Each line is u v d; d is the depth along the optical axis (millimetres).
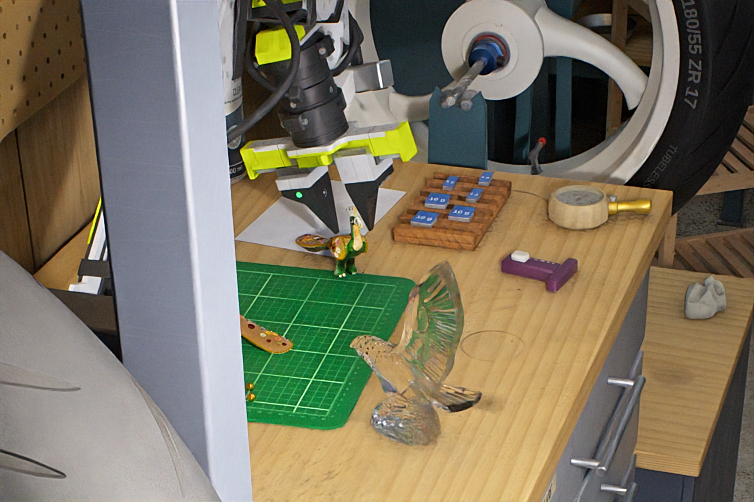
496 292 1817
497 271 1856
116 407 695
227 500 789
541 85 3937
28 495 664
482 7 2184
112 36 672
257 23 1724
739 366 2554
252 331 1719
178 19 662
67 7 1836
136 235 716
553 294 1812
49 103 1869
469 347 1724
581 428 1751
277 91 1417
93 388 690
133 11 663
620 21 3411
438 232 1897
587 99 4443
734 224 3963
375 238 1926
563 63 2490
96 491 676
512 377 1675
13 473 662
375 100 2340
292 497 1513
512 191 2020
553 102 4477
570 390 1653
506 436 1589
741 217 3983
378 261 1880
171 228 709
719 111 2159
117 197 709
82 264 1443
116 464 684
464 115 2106
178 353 741
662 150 2199
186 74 676
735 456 2723
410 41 3880
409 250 1900
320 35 1718
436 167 2079
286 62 1696
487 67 2178
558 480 1679
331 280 1838
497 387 1660
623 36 3429
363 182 1751
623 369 1940
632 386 1836
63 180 1925
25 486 663
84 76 1933
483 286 1829
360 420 1615
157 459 702
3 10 1717
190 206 702
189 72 678
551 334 1742
